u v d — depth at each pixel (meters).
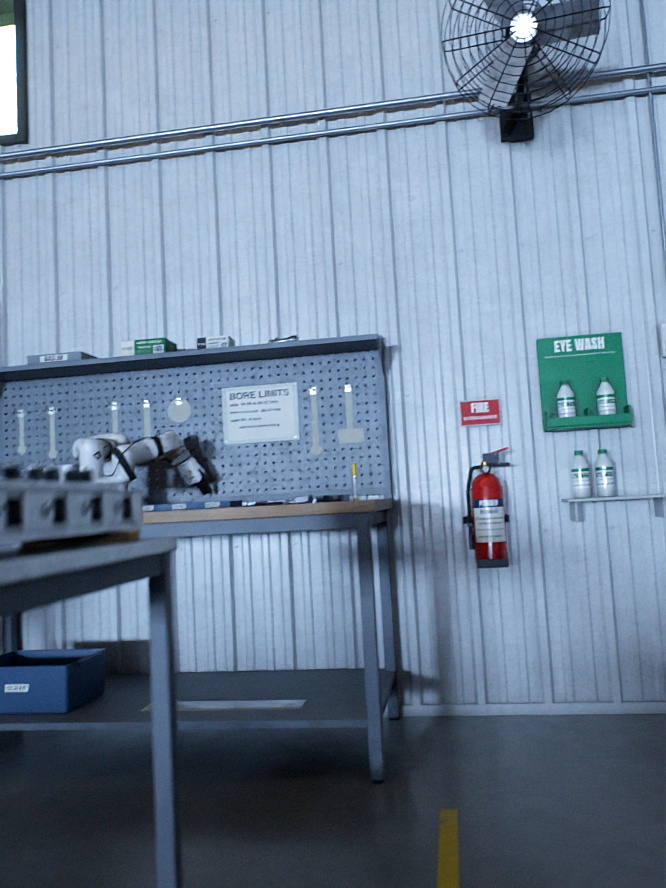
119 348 3.342
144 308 3.331
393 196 3.198
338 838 1.945
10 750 2.841
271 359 3.172
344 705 2.496
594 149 3.076
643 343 2.988
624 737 2.605
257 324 3.242
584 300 3.018
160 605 1.312
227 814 2.136
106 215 3.387
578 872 1.705
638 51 3.083
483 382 3.070
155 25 3.433
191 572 3.201
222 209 3.317
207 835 2.006
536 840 1.873
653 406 2.954
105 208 3.387
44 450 3.303
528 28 2.686
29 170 3.432
